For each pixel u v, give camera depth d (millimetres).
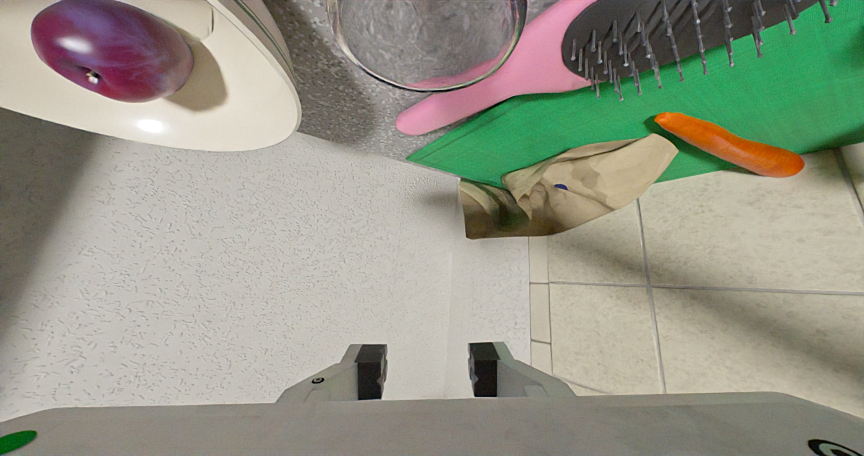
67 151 360
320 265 494
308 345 459
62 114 167
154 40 138
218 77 180
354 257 529
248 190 459
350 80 202
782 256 262
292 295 461
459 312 589
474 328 546
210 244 418
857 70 167
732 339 274
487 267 558
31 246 329
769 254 269
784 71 170
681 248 321
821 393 229
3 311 309
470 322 558
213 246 419
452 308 609
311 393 87
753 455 58
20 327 313
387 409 71
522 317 470
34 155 344
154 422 67
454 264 638
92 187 365
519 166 326
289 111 158
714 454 58
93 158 371
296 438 62
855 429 64
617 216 383
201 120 193
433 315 593
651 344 322
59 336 326
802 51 156
